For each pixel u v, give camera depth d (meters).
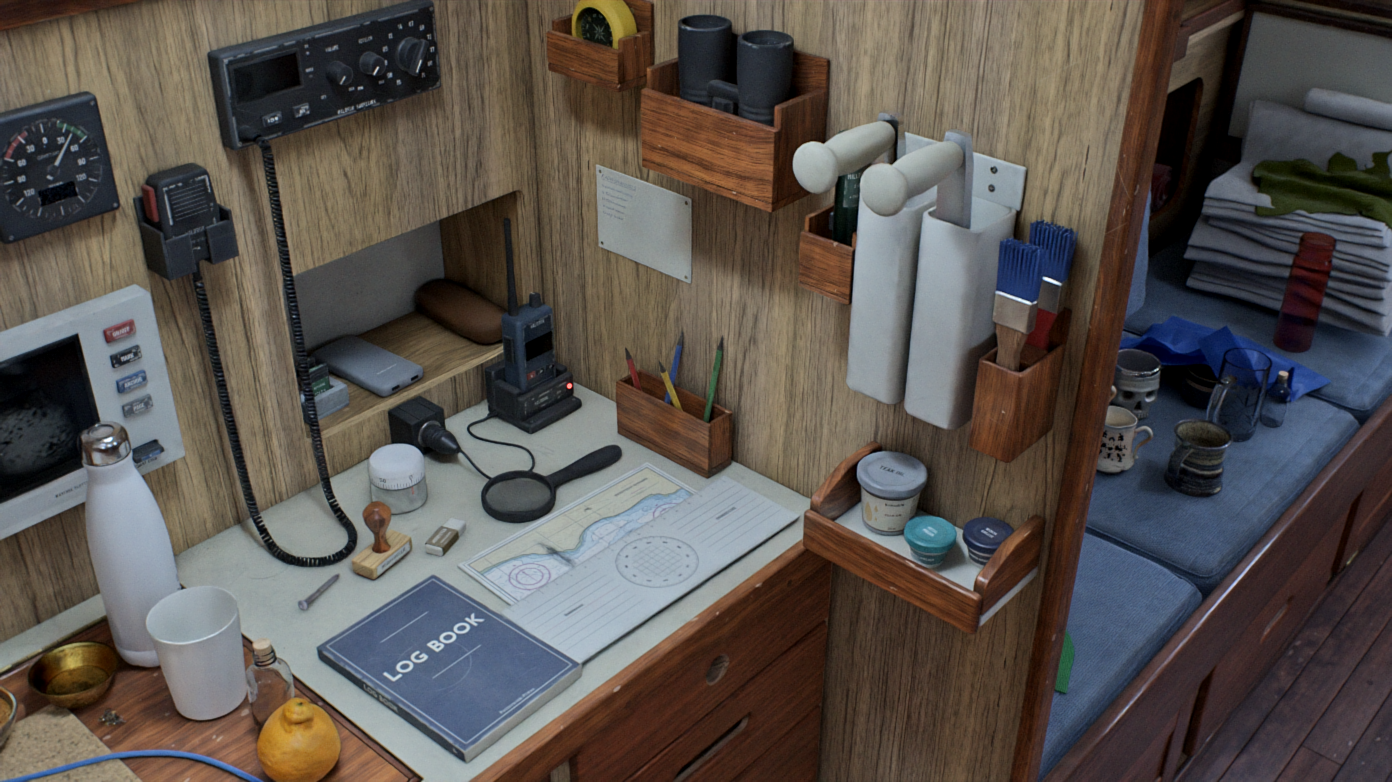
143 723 1.285
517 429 1.720
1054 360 1.272
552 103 1.639
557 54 1.514
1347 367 2.618
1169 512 2.216
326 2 1.398
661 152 1.426
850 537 1.402
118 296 1.324
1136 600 2.029
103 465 1.234
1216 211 2.799
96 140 1.248
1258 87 2.997
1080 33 1.156
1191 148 3.088
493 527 1.547
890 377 1.346
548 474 1.637
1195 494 2.251
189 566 1.483
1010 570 1.352
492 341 1.781
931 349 1.296
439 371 1.731
